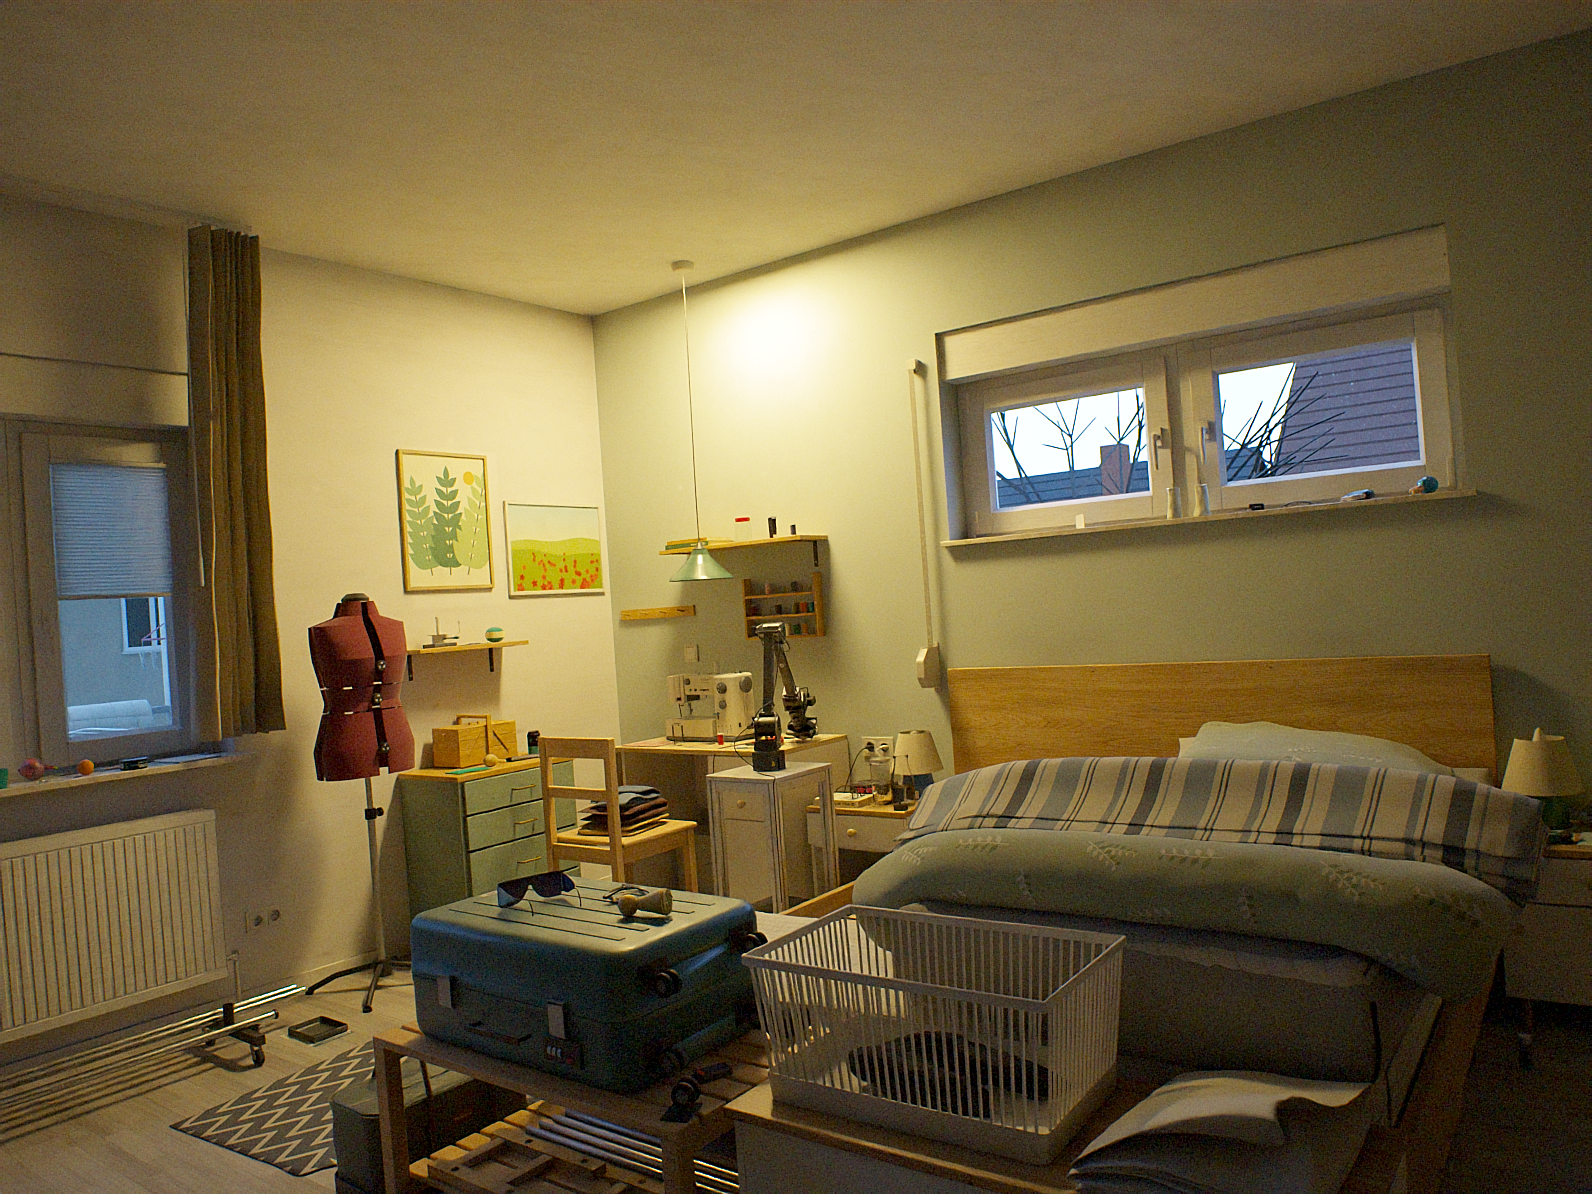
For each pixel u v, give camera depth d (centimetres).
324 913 428.0
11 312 353.0
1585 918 289.2
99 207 371.0
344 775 399.1
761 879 444.1
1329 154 356.3
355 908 438.7
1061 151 387.0
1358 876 184.1
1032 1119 179.2
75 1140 295.4
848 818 430.1
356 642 403.4
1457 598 340.0
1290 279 367.6
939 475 446.7
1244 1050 183.5
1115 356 417.2
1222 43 313.2
